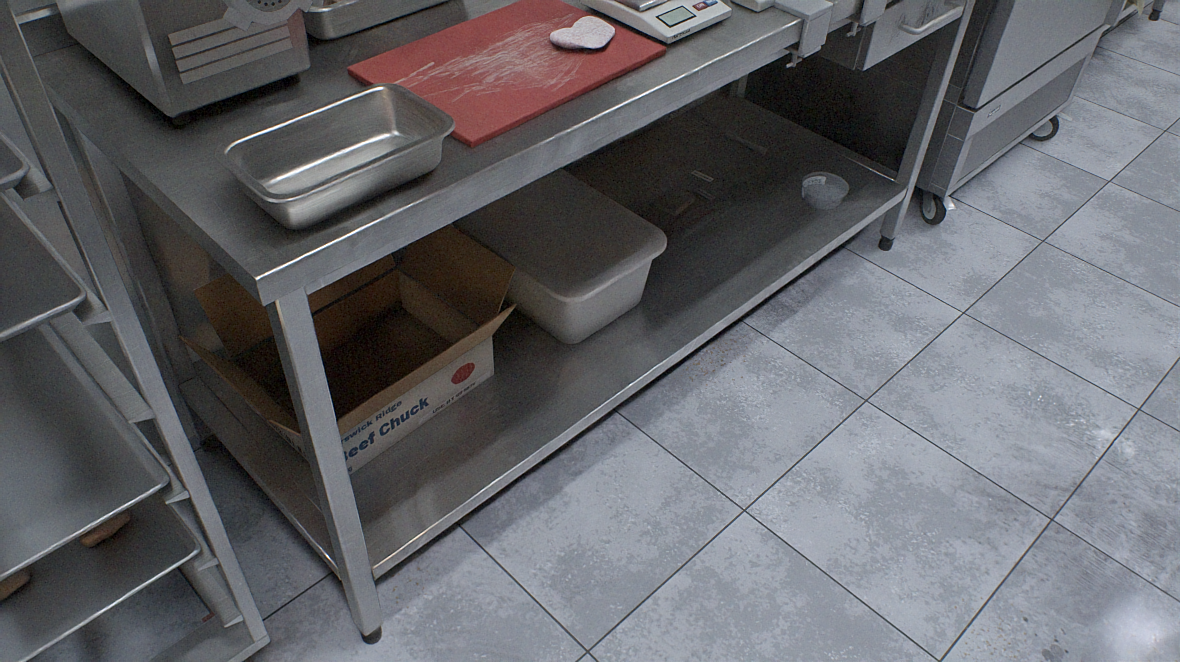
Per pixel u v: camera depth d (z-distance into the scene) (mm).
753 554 1820
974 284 2459
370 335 1921
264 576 1750
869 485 1954
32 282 1023
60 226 1549
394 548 1550
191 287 1797
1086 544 1862
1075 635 1713
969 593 1771
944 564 1817
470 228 1922
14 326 944
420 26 1479
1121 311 2397
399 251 2155
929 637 1700
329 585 1740
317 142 1170
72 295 1004
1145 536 1881
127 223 1555
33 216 1508
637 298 1996
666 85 1366
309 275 1061
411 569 1771
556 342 1929
